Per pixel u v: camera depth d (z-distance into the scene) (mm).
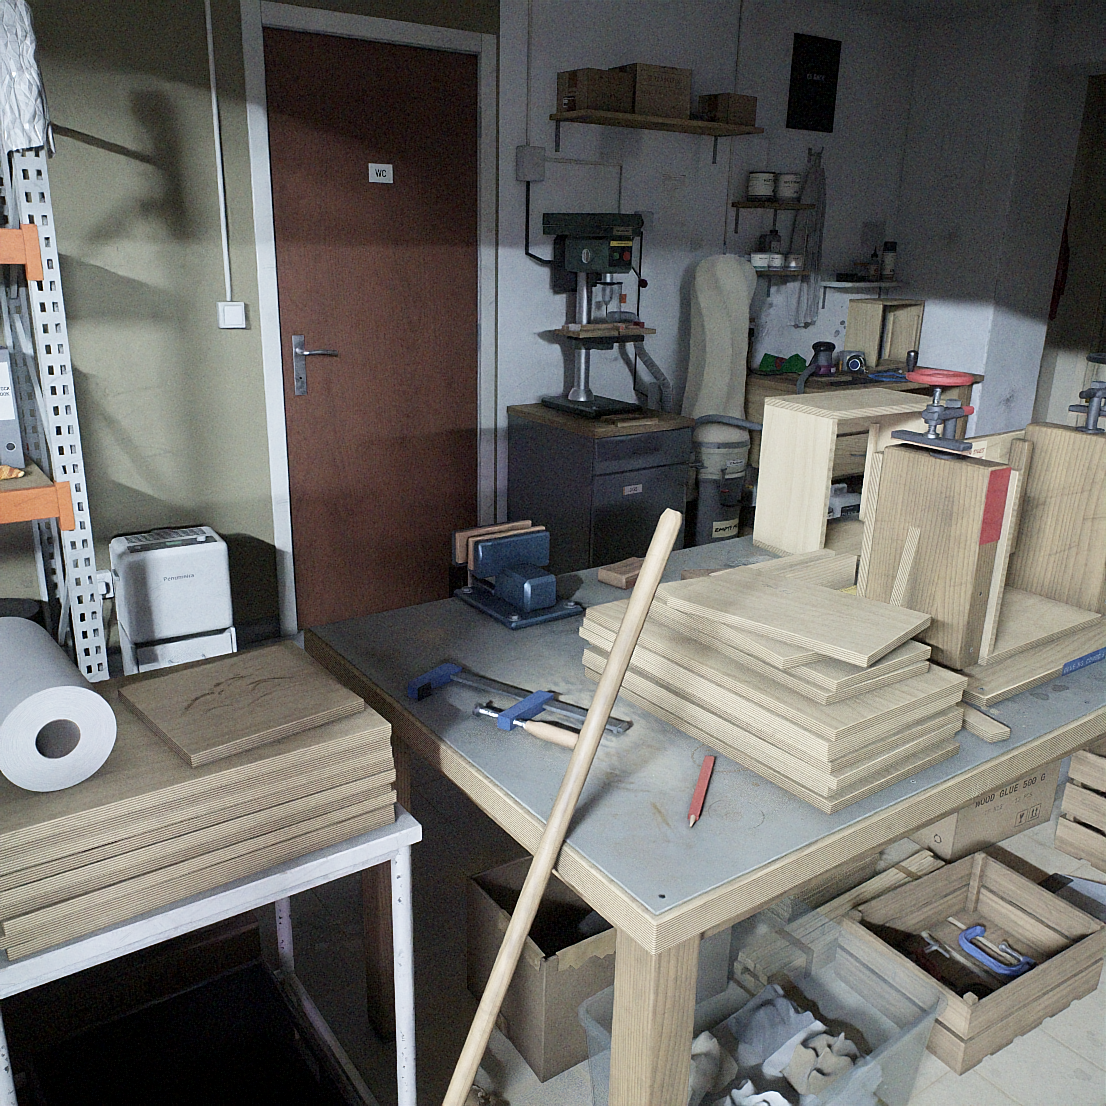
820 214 4654
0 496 2474
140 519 3301
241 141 3173
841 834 1137
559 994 1748
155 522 3331
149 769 1050
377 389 3666
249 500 3497
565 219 3729
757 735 1252
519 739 1324
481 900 1888
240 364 3355
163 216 3100
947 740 1312
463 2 3467
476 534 1794
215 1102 1660
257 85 3144
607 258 3614
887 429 2227
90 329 3066
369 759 1156
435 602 1803
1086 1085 1808
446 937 2149
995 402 4909
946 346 4919
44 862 969
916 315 4956
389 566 3891
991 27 4490
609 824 1138
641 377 4364
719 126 3944
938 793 1235
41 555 3085
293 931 2157
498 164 3705
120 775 1037
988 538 1466
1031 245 4737
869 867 2323
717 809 1173
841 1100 1632
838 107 4613
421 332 3707
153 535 3110
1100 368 6138
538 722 1327
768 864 1079
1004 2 4322
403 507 3858
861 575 1637
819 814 1167
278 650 1312
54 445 2513
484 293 3798
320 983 2011
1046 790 2579
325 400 3563
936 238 4872
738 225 4454
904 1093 1782
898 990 1924
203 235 3181
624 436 3627
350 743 1131
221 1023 1626
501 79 3623
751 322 4507
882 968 1941
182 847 1046
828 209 4749
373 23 3298
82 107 2901
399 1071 1316
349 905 2244
